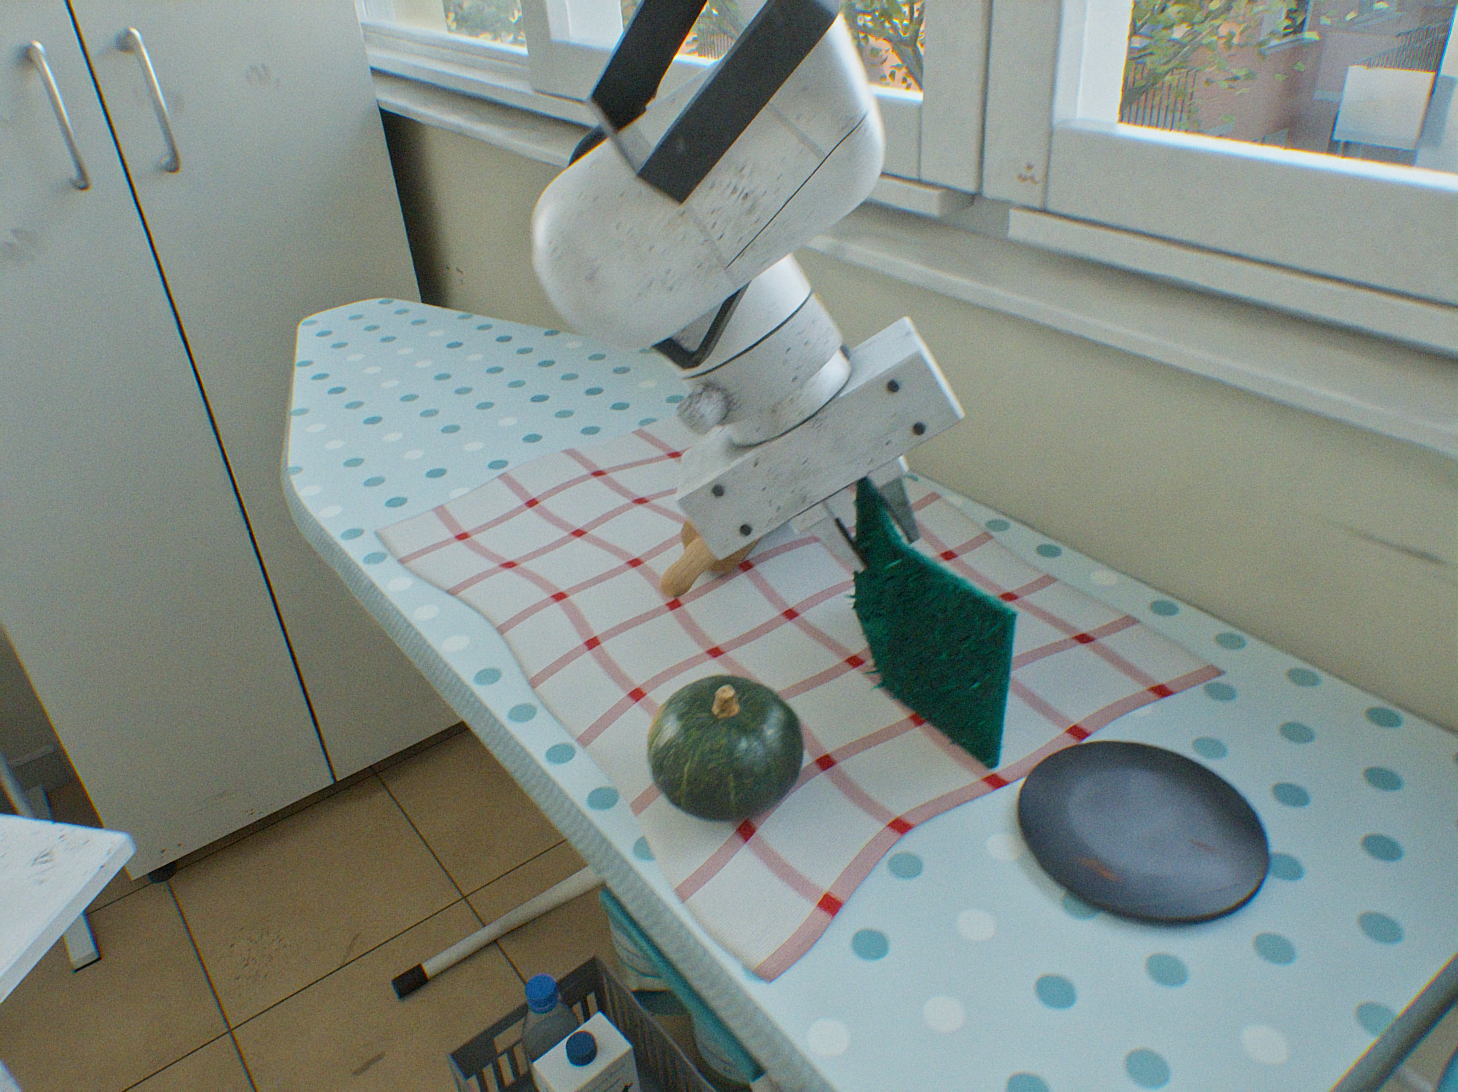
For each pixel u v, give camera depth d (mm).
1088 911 463
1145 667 589
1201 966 438
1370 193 544
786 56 372
